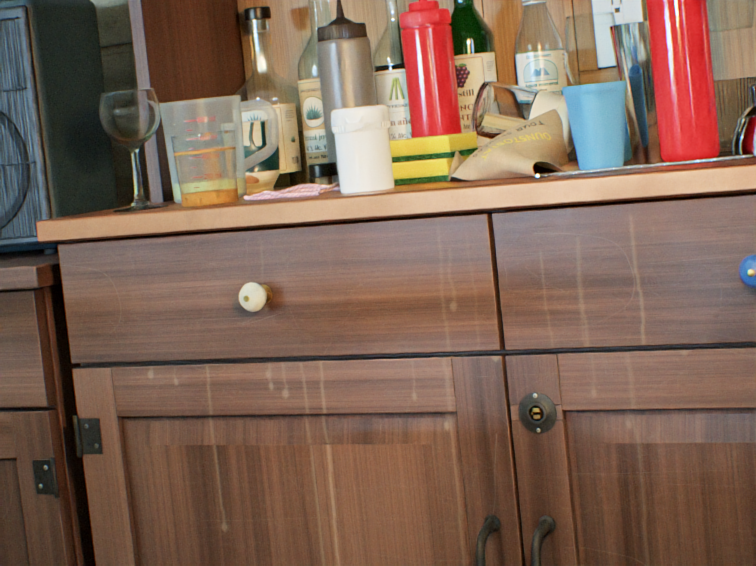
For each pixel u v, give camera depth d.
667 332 2.029
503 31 2.583
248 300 2.241
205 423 2.355
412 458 2.207
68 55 2.715
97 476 2.442
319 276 2.236
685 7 2.046
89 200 2.745
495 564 2.170
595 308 2.067
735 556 2.025
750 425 2.003
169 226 2.311
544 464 2.122
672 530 2.058
